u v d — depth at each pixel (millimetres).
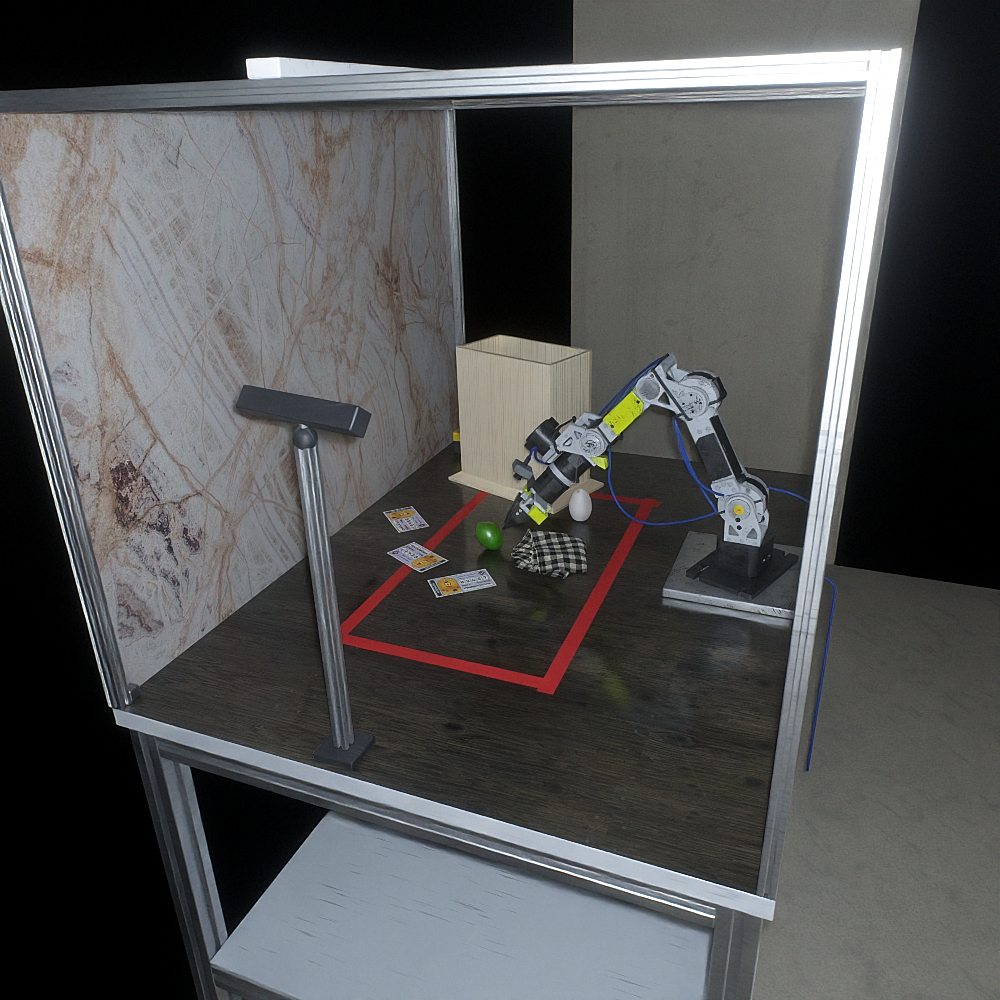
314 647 1339
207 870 1373
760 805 1013
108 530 1164
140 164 1131
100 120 1064
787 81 598
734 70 612
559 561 1542
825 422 680
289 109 1369
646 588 1480
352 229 1618
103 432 1133
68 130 1024
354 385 1699
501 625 1384
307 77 732
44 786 1160
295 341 1499
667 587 1450
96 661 1216
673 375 1457
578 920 1464
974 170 2440
